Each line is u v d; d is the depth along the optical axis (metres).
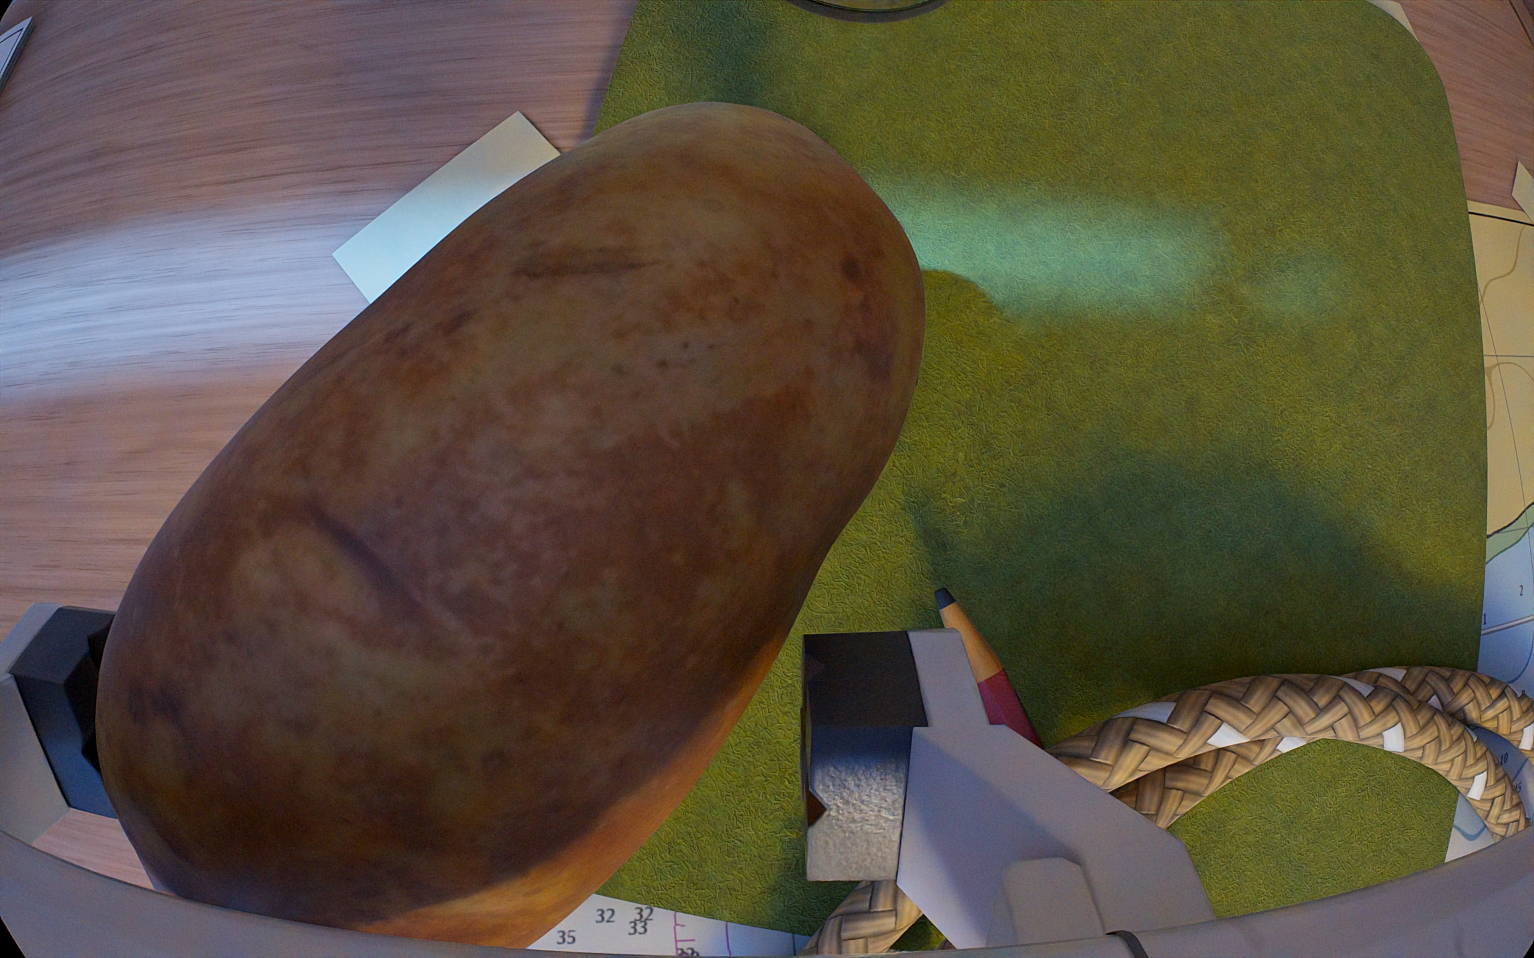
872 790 0.086
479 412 0.070
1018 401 0.187
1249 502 0.186
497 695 0.071
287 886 0.073
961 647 0.094
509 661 0.071
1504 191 0.219
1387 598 0.184
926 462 0.183
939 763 0.080
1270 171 0.205
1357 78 0.216
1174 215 0.200
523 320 0.072
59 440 0.176
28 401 0.177
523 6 0.205
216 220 0.189
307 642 0.068
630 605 0.074
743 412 0.077
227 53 0.199
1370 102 0.214
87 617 0.094
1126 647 0.178
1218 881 0.169
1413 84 0.218
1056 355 0.190
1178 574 0.182
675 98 0.197
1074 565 0.181
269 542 0.070
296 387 0.077
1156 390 0.190
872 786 0.086
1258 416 0.191
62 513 0.172
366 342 0.075
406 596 0.069
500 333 0.072
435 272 0.078
